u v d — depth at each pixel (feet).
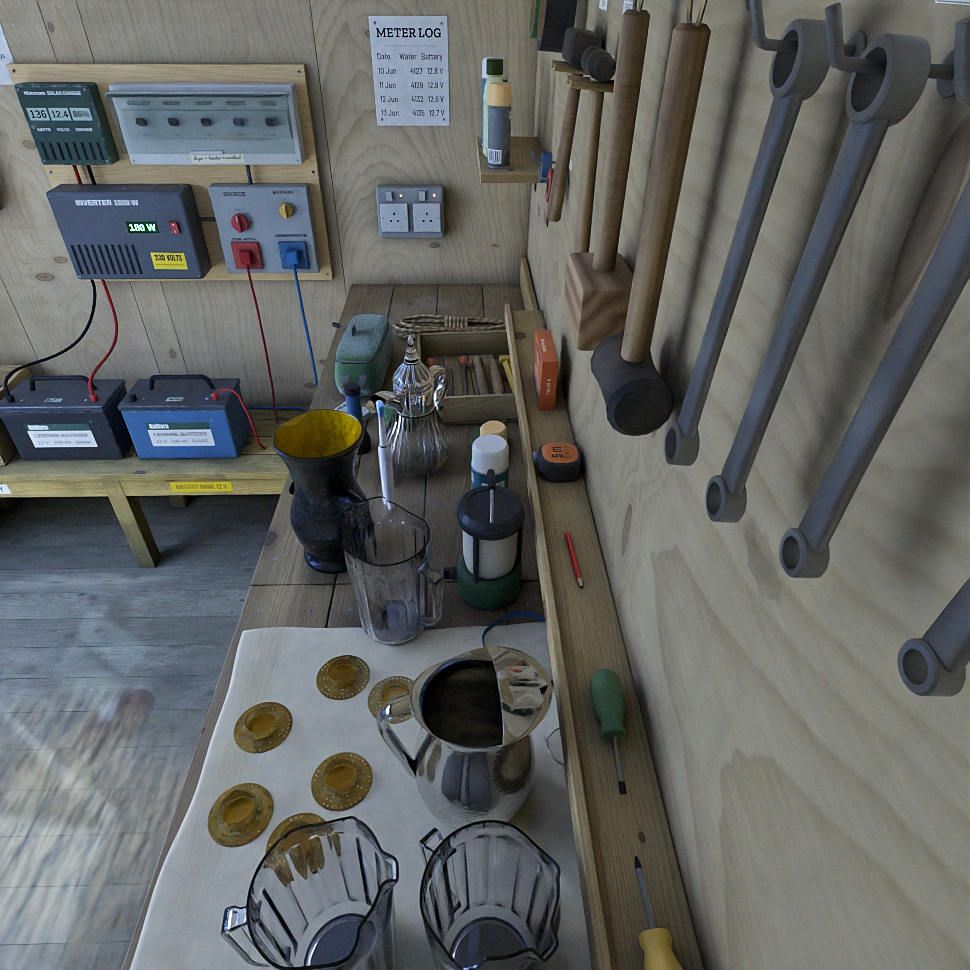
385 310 6.672
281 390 8.019
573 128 3.291
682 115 1.594
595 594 2.968
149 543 7.743
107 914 5.013
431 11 5.752
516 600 3.625
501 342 5.803
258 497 8.954
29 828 5.509
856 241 1.105
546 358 4.017
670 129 1.618
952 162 0.888
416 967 2.292
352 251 7.011
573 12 3.390
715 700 1.757
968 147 0.859
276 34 5.824
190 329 7.504
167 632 7.135
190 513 8.685
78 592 7.587
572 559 3.115
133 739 6.147
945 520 0.909
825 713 1.219
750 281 1.513
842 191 0.947
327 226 6.846
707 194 1.770
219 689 3.170
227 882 2.501
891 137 1.012
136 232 6.456
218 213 6.526
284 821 2.678
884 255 1.033
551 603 2.846
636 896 2.003
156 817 5.586
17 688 6.573
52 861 5.308
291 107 5.965
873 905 1.081
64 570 7.856
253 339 7.600
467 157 6.477
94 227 6.419
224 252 6.762
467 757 2.274
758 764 1.502
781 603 1.384
